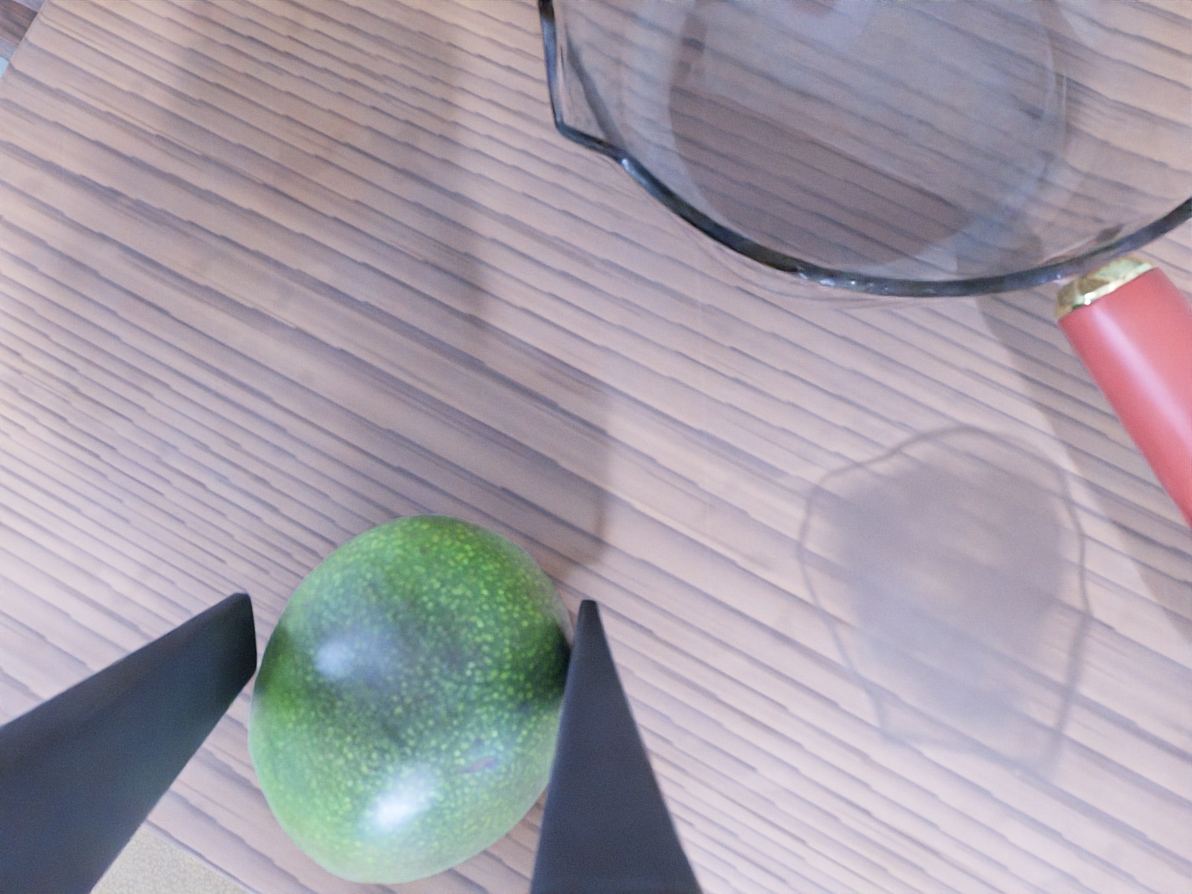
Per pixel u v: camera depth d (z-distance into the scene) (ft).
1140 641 0.700
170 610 0.761
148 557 0.767
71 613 0.767
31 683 0.763
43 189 0.813
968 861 0.692
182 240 0.797
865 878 0.696
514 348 0.764
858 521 0.724
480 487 0.753
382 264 0.781
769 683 0.717
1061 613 0.707
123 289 0.796
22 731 0.396
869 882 0.695
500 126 0.787
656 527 0.738
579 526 0.743
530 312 0.766
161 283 0.794
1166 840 0.683
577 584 0.737
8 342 0.799
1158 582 0.704
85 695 0.430
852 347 0.742
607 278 0.764
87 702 0.423
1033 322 0.733
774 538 0.730
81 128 0.816
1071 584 0.708
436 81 0.796
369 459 0.762
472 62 0.795
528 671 0.505
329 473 0.764
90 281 0.799
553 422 0.754
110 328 0.793
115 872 3.400
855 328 0.744
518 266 0.771
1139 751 0.691
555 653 0.530
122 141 0.812
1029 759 0.695
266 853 0.732
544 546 0.743
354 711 0.483
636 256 0.764
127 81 0.818
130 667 0.460
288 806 0.520
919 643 0.710
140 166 0.808
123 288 0.796
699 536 0.734
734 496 0.736
